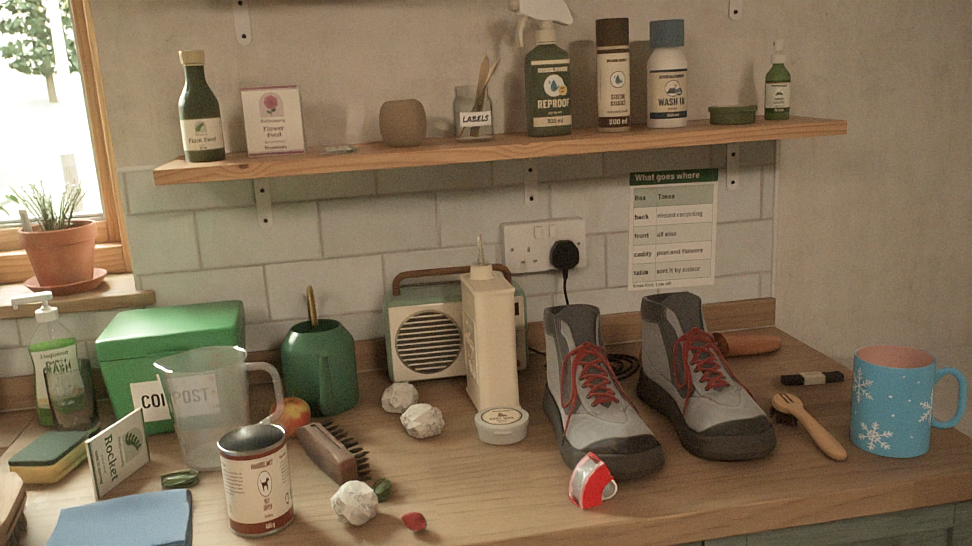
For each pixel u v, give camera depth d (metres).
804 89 1.535
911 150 1.600
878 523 1.067
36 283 1.456
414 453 1.165
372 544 0.946
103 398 1.428
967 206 1.648
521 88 1.447
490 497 1.034
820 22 1.512
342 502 0.974
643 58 1.472
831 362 1.413
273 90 1.259
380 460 1.150
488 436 1.176
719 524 0.985
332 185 1.430
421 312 1.374
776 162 1.556
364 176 1.436
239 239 1.424
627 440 1.032
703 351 1.185
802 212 1.590
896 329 1.683
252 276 1.443
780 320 1.634
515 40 1.427
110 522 1.009
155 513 1.023
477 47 1.419
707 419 1.097
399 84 1.411
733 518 0.987
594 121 1.482
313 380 1.290
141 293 1.398
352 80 1.397
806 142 1.560
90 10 1.451
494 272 1.341
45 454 1.148
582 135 1.324
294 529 0.987
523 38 1.429
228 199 1.406
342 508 0.975
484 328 1.237
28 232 1.375
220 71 1.359
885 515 1.066
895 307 1.672
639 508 0.990
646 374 1.288
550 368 1.223
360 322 1.493
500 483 1.068
